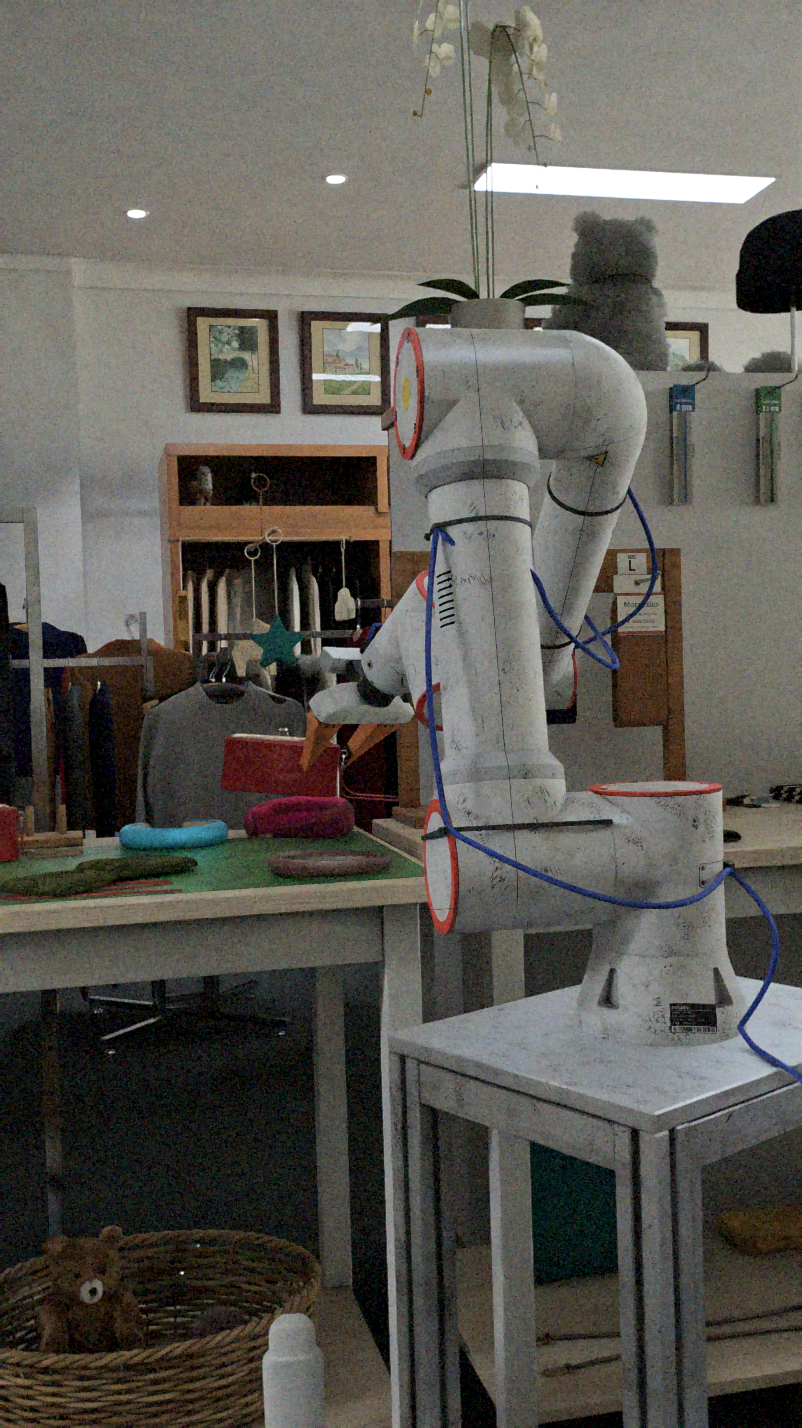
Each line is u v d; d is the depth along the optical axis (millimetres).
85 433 6309
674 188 5502
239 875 1584
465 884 1111
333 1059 2019
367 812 3997
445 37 4141
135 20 3980
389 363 6602
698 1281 1422
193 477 6202
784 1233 2107
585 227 2457
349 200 5531
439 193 5482
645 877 1143
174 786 3894
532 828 1127
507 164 5168
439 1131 1191
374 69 4343
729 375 2334
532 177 5323
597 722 2293
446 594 1180
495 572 1165
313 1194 2948
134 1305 1757
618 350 2418
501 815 1125
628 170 5275
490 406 1174
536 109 4693
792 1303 1937
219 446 5647
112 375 6332
